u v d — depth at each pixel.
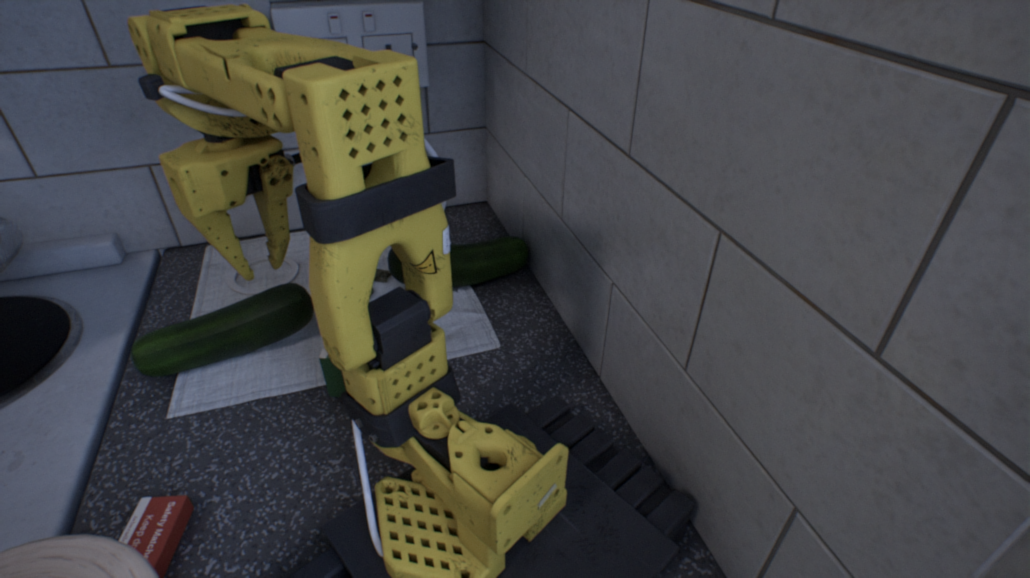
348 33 0.557
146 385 0.473
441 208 0.270
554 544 0.317
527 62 0.515
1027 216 0.157
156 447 0.422
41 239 0.598
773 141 0.245
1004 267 0.165
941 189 0.179
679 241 0.330
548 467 0.267
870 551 0.233
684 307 0.338
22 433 0.428
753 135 0.256
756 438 0.293
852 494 0.237
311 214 0.224
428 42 0.618
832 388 0.237
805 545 0.271
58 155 0.560
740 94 0.259
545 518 0.319
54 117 0.542
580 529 0.324
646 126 0.342
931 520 0.203
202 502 0.385
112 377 0.479
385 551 0.296
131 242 0.631
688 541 0.367
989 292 0.170
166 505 0.366
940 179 0.178
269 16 0.554
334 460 0.415
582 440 0.385
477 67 0.651
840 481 0.242
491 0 0.582
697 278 0.320
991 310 0.171
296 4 0.544
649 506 0.351
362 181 0.230
